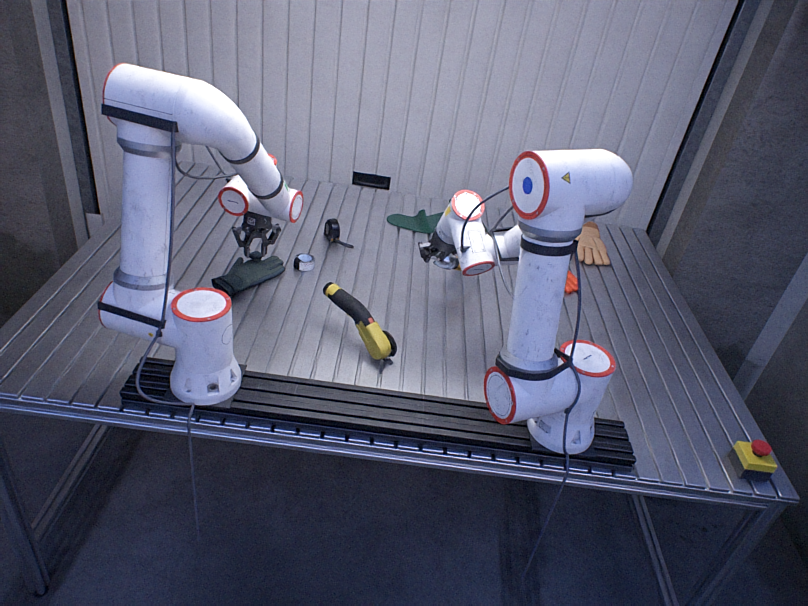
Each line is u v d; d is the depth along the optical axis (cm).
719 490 137.6
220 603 184.3
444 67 229.7
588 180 103.7
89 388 135.6
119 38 231.3
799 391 241.7
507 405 120.1
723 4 212.5
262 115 244.7
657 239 261.5
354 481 227.7
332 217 216.9
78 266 172.2
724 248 235.3
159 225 120.0
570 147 244.6
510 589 201.0
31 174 236.4
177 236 192.3
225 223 203.1
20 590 179.4
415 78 232.6
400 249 205.1
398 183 257.1
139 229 118.5
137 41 231.5
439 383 153.0
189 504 210.3
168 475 218.6
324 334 164.4
